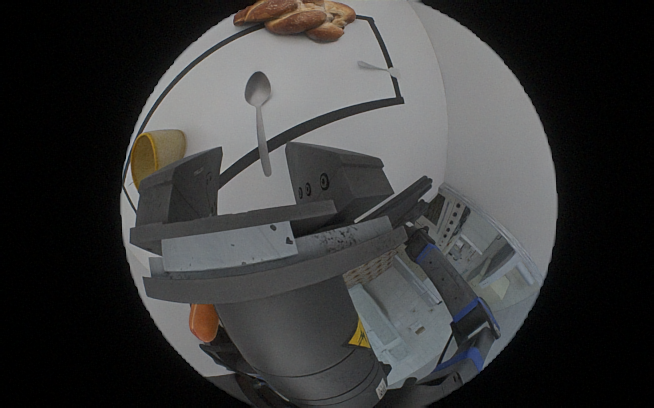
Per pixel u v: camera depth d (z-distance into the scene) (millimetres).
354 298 2400
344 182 54
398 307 2313
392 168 358
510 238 226
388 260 2721
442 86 269
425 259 289
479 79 112
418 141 352
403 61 186
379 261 2495
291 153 108
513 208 210
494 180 285
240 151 181
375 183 60
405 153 352
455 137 386
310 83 170
